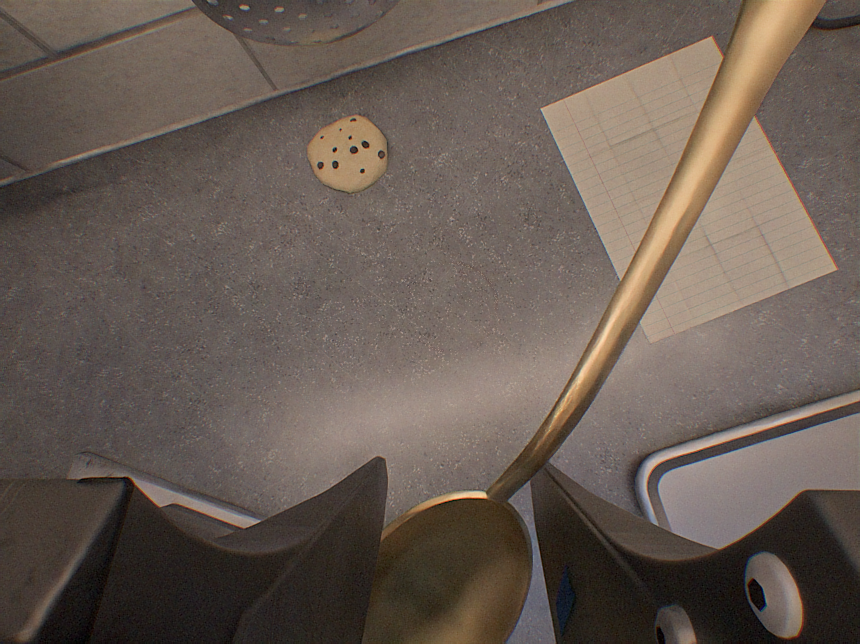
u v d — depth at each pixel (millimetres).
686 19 375
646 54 374
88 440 379
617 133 368
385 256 374
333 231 381
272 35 256
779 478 328
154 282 390
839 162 351
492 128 379
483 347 359
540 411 350
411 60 392
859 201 347
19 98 339
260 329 377
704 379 342
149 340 384
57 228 404
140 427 376
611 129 369
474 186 374
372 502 129
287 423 366
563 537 110
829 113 356
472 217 372
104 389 383
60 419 383
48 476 378
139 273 392
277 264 382
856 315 338
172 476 369
